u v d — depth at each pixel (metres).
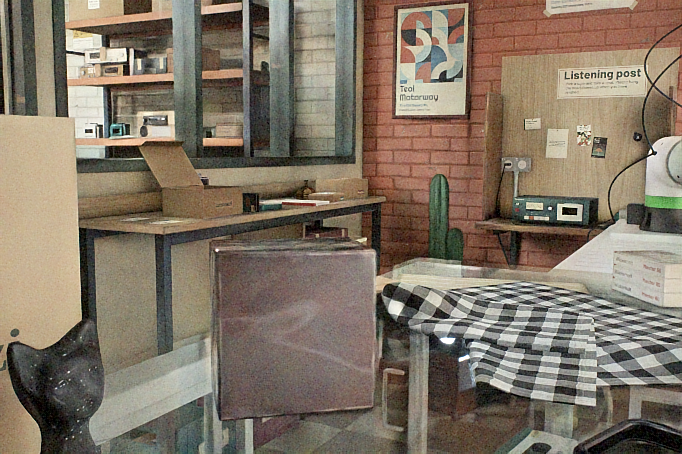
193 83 2.798
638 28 3.392
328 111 4.233
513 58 3.663
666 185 1.842
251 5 3.854
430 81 3.903
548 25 3.586
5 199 0.302
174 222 2.232
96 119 5.145
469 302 0.787
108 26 4.576
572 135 3.560
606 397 3.092
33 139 0.312
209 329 2.976
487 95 3.464
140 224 2.173
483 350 0.633
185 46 2.799
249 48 3.862
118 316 2.513
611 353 0.627
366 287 0.499
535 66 3.614
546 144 3.625
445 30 3.835
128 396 0.573
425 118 3.927
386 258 4.144
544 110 3.613
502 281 0.995
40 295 0.320
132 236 2.550
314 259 0.487
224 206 2.456
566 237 3.644
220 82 4.529
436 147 3.931
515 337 0.673
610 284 1.060
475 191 3.849
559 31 3.565
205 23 4.440
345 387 0.503
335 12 4.148
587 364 0.611
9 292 0.307
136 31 4.766
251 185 3.153
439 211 3.640
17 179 0.307
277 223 2.699
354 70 3.984
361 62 4.070
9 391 0.310
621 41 3.430
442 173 3.930
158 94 4.850
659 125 3.367
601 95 3.477
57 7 2.199
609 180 3.497
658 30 3.350
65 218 0.327
